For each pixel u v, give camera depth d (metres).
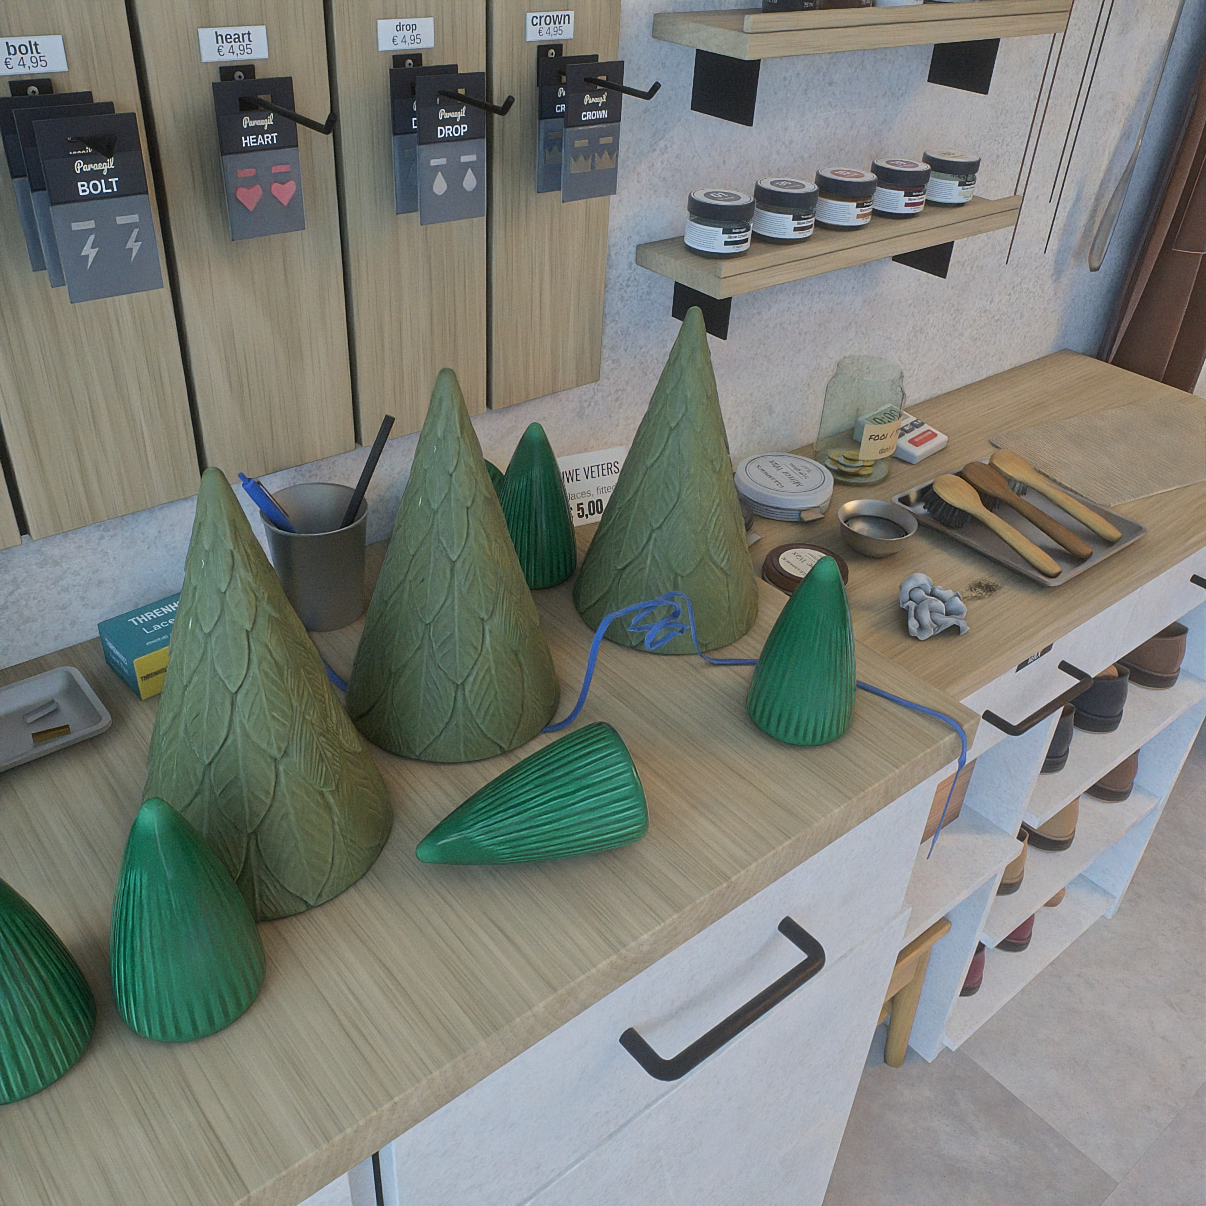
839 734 0.769
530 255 0.897
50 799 0.690
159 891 0.520
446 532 0.686
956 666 0.956
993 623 1.013
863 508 1.124
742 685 0.821
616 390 1.060
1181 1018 1.679
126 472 0.762
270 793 0.601
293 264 0.771
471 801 0.646
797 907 0.769
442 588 0.697
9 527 0.728
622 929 0.633
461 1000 0.589
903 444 1.267
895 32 0.920
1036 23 1.035
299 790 0.610
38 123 0.559
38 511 0.736
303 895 0.625
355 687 0.755
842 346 1.259
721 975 0.739
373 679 0.736
